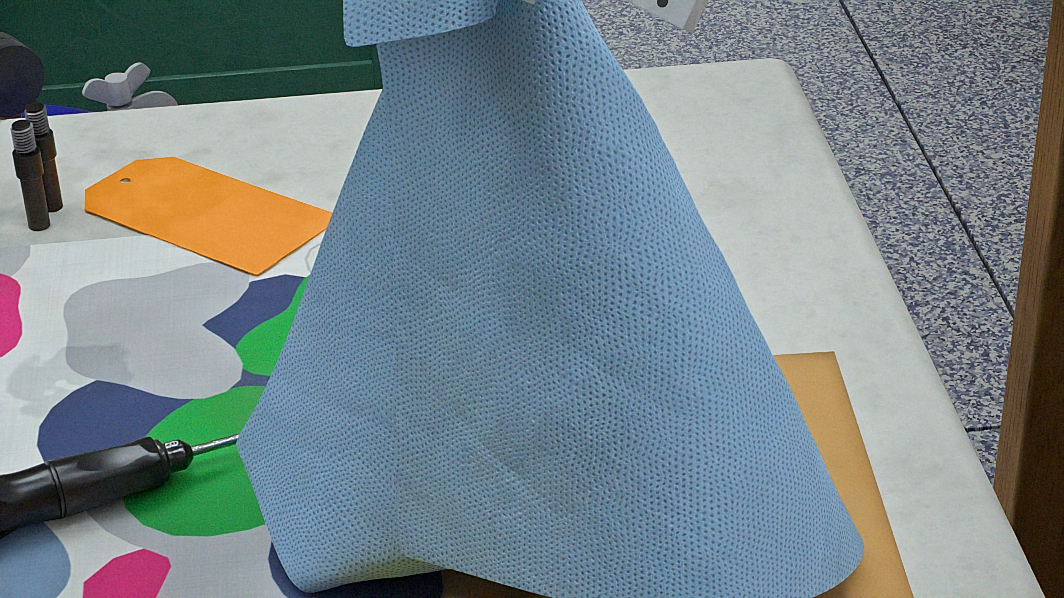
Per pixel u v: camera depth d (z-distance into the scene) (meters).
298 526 0.761
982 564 0.769
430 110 0.675
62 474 0.789
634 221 0.648
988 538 0.781
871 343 0.885
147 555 0.783
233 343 0.894
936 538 0.781
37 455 0.834
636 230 0.649
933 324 2.183
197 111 1.067
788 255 0.942
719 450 0.679
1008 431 1.223
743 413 0.680
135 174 1.014
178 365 0.882
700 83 1.077
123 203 0.991
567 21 0.626
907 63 2.656
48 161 0.975
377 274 0.715
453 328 0.695
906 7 2.786
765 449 0.688
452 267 0.687
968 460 0.821
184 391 0.867
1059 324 1.156
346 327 0.734
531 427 0.687
